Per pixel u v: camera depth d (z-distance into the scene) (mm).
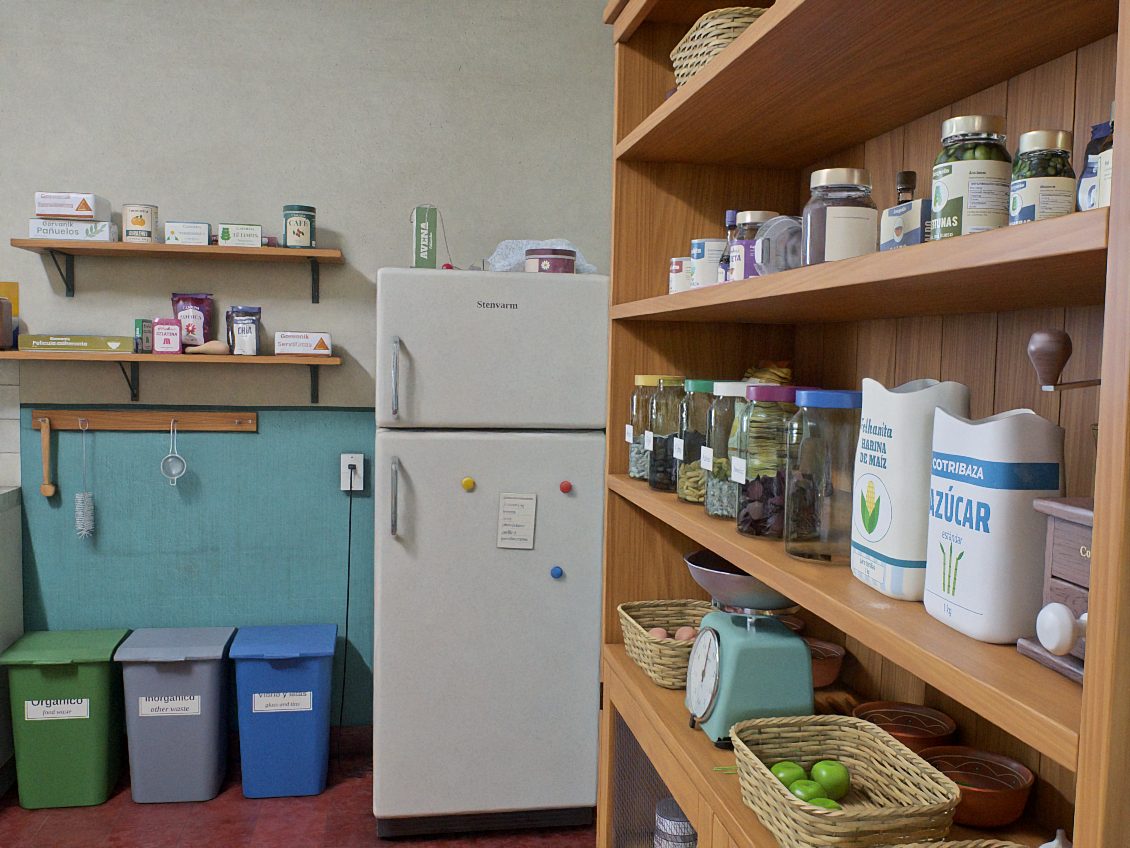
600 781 1838
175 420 3145
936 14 988
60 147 3046
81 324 3091
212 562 3210
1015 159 1097
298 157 3171
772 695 1334
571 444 2676
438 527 2629
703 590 1847
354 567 3291
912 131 1433
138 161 3088
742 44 1130
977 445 764
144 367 3133
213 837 2738
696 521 1297
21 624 3101
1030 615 748
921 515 875
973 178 868
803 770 1174
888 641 790
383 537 2605
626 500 1809
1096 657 556
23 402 3077
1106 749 548
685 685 1572
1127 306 536
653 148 1662
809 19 1013
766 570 1046
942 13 985
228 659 3083
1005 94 1214
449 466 2623
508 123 3280
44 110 3030
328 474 3255
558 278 2641
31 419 3084
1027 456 741
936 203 896
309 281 3203
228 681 3103
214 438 3185
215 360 2940
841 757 1228
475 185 3275
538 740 2716
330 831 2792
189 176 3117
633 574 1821
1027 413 739
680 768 1341
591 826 2858
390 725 2642
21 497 3095
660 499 1491
